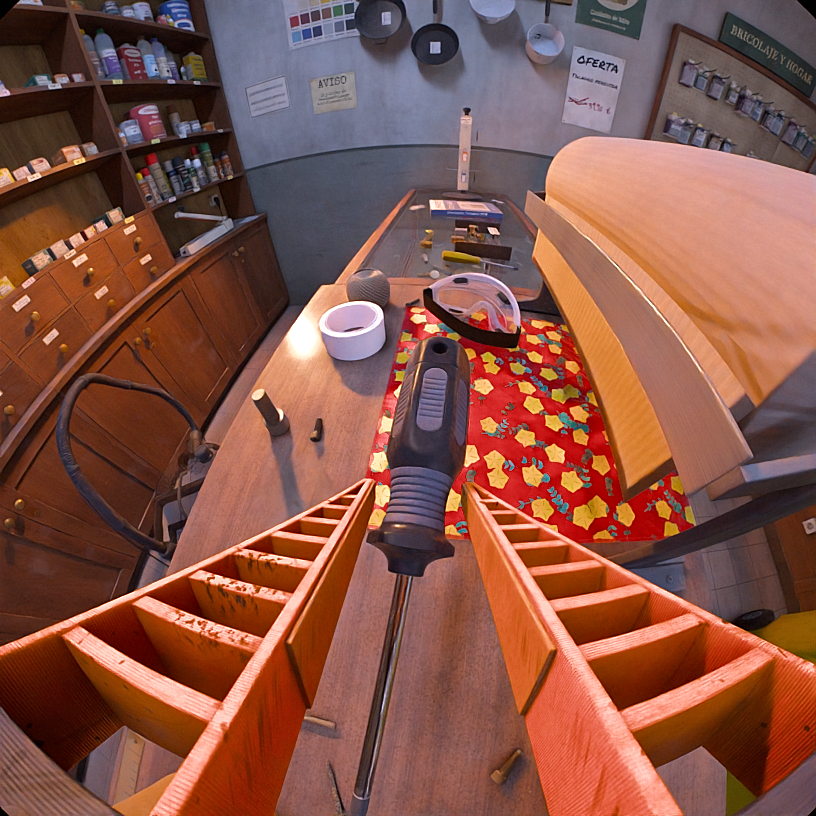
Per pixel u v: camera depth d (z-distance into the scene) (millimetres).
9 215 344
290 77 873
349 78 897
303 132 1149
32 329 471
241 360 1701
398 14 598
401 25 625
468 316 477
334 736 143
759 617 534
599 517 255
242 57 739
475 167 1262
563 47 585
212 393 1457
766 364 58
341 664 185
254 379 1712
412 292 537
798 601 534
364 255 678
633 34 461
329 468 307
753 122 487
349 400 367
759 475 54
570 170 216
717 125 607
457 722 151
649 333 115
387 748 138
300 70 846
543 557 53
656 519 243
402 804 105
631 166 131
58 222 539
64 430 373
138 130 596
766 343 57
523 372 390
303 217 1622
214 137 1091
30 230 440
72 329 624
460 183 1154
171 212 1106
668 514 244
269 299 1918
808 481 50
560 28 554
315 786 112
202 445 935
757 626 515
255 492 288
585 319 225
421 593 225
